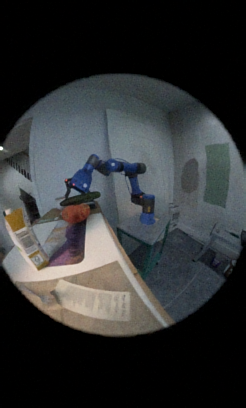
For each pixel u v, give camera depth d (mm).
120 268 191
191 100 450
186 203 1282
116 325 59
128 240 997
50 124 537
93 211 631
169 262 832
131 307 94
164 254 972
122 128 788
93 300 108
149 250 404
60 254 227
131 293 124
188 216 1268
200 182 967
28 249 129
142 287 135
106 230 378
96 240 311
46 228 389
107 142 859
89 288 134
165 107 847
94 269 188
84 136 744
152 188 1036
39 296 76
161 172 1073
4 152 763
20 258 160
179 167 1270
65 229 386
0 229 491
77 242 295
